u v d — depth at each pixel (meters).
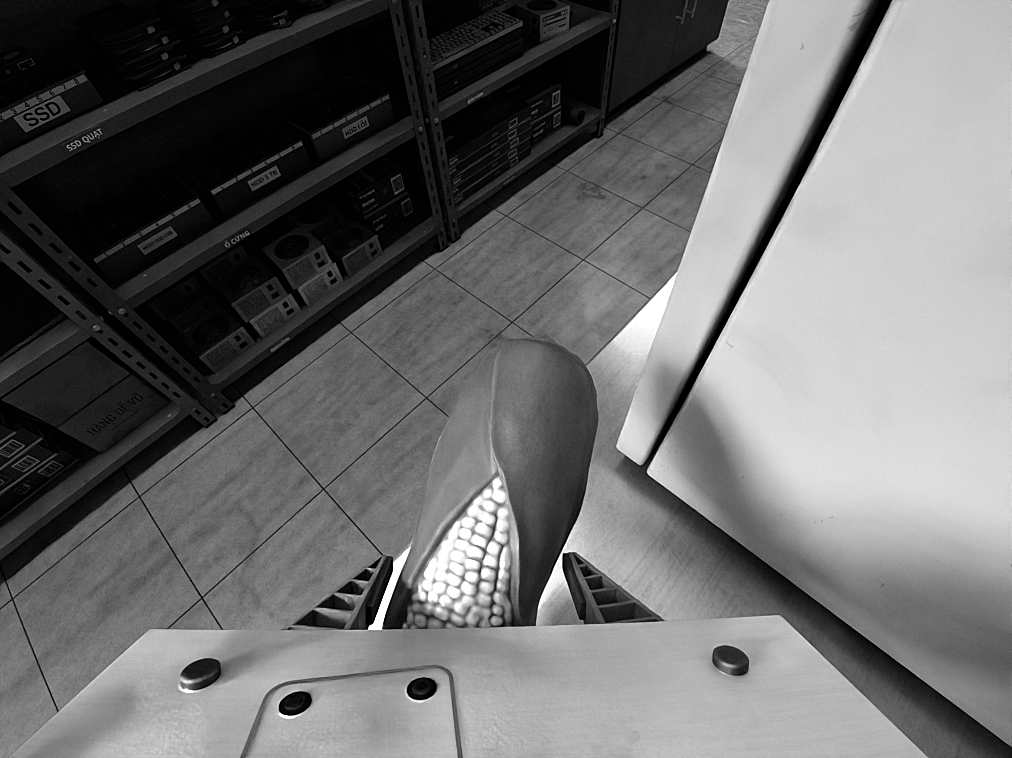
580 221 1.881
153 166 1.328
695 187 1.971
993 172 0.120
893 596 0.266
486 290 1.701
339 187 1.591
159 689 0.072
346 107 1.377
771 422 0.246
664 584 0.363
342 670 0.078
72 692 1.061
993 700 0.260
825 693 0.072
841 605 0.311
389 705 0.071
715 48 2.667
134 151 1.272
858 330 0.179
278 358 1.577
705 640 0.087
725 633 0.088
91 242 1.025
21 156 0.800
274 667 0.078
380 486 1.319
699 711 0.070
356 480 1.331
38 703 1.048
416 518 1.266
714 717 0.068
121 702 0.069
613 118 2.286
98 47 0.963
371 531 1.252
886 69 0.123
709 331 0.237
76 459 1.263
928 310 0.156
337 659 0.081
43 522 1.194
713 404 0.270
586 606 0.140
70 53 1.056
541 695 0.073
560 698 0.073
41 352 0.989
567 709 0.070
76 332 1.017
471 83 1.521
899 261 0.153
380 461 1.360
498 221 1.904
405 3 1.176
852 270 0.166
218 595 1.176
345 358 1.564
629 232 1.835
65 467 1.251
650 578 0.365
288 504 1.301
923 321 0.159
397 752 0.062
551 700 0.072
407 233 1.713
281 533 1.257
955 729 0.301
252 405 1.481
